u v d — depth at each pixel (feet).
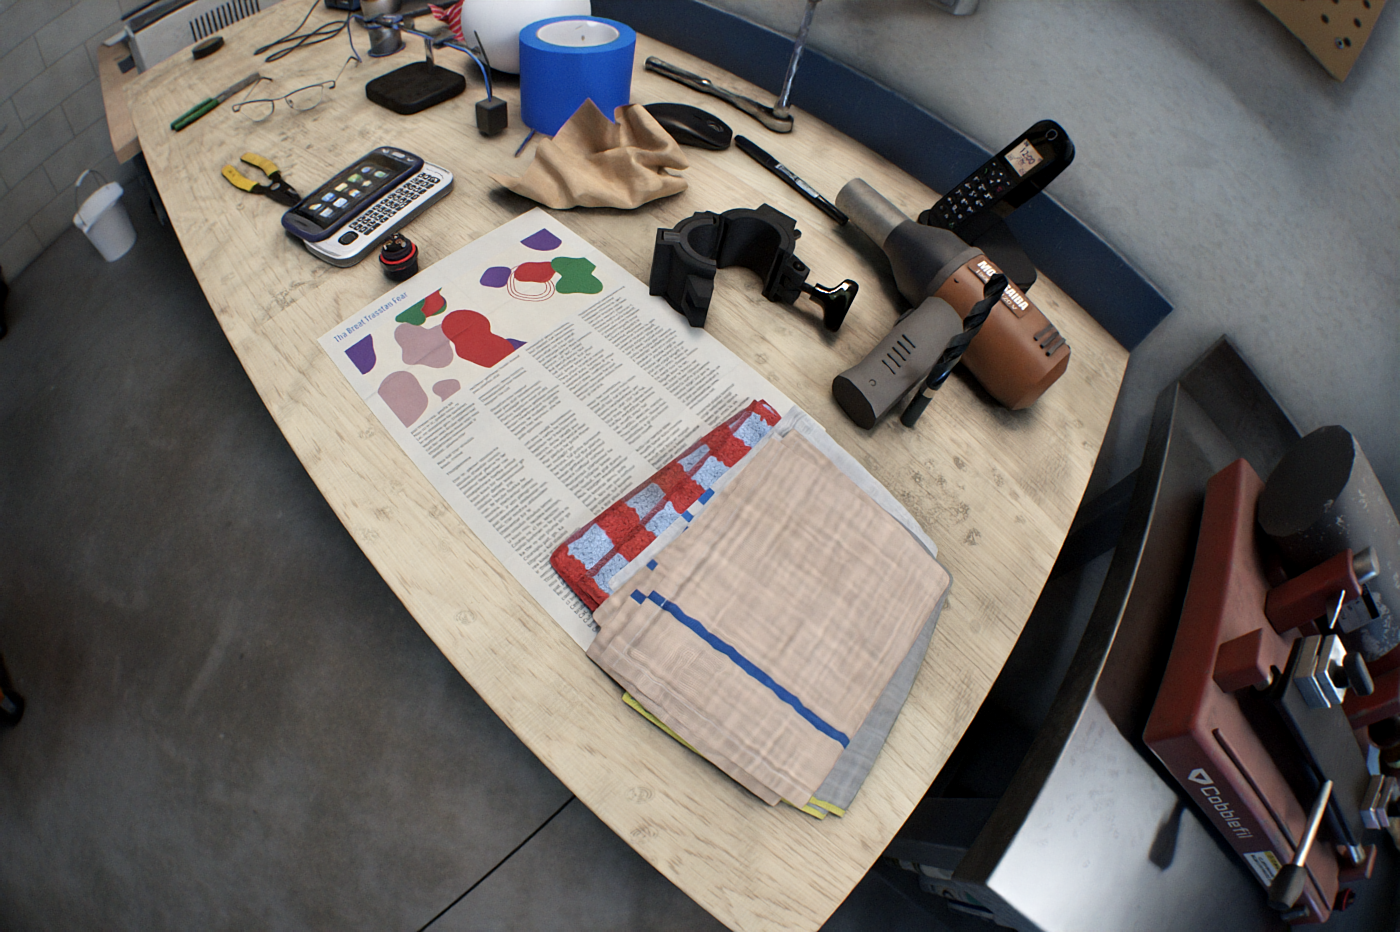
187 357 4.459
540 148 1.387
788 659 0.925
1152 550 1.151
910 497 1.202
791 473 1.085
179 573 3.567
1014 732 3.190
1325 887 0.505
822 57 1.737
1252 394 1.258
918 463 1.246
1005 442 1.313
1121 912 0.730
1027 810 0.855
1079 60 1.160
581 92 1.526
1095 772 0.883
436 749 3.375
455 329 1.259
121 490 3.758
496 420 1.164
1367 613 0.630
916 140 1.726
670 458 1.172
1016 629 1.086
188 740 3.023
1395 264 0.607
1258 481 1.070
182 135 1.622
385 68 1.873
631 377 1.252
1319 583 0.711
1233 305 1.221
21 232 4.403
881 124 1.778
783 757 0.882
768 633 0.941
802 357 1.341
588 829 3.272
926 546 1.077
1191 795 0.808
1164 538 1.174
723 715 0.880
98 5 3.236
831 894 0.818
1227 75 0.810
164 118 1.702
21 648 2.871
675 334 1.322
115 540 3.554
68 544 3.422
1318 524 0.723
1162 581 1.112
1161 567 1.131
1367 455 0.946
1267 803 0.639
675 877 0.815
